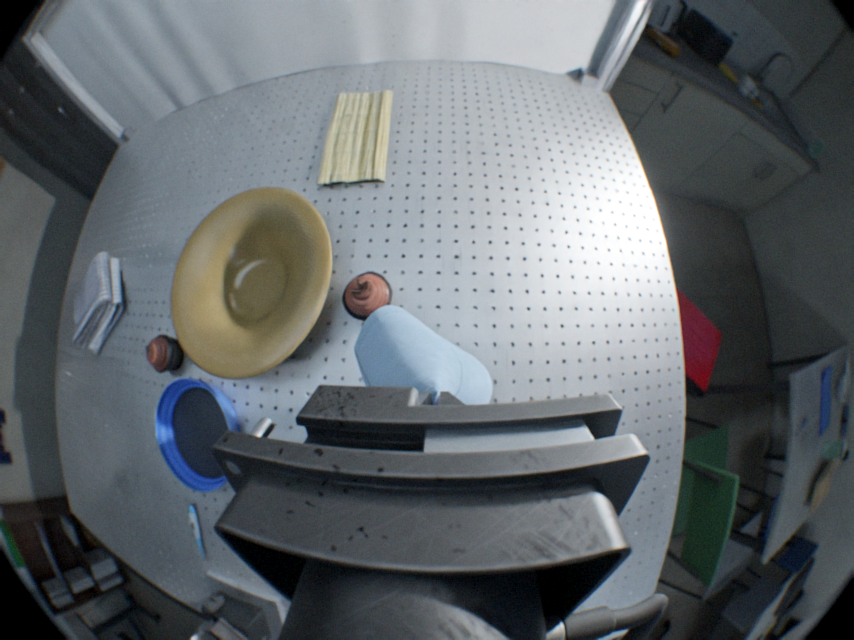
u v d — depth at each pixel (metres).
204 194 0.444
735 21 0.465
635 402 0.363
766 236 1.252
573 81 0.530
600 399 0.068
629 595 0.272
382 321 0.260
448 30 0.455
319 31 0.431
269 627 0.242
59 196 0.834
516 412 0.068
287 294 0.348
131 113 0.456
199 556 0.281
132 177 0.471
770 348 1.236
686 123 0.860
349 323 0.388
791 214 0.972
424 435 0.068
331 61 0.517
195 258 0.345
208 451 0.331
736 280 1.355
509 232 0.423
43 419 0.643
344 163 0.441
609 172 0.460
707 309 1.302
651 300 0.401
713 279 1.350
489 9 0.396
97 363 0.355
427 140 0.466
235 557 0.290
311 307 0.325
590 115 0.499
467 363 0.260
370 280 0.345
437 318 0.391
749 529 0.574
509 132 0.475
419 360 0.175
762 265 1.323
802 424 0.437
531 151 0.464
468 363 0.264
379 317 0.269
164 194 0.450
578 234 0.426
